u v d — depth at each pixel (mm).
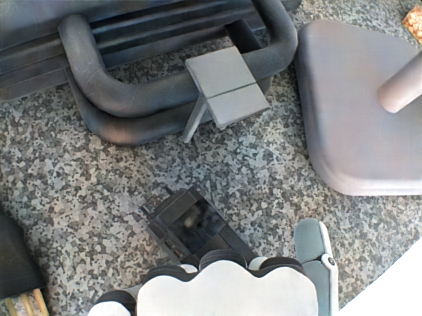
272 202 257
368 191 262
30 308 191
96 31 204
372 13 358
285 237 250
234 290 112
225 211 248
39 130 238
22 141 233
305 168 272
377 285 1175
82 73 174
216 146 262
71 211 225
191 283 117
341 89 279
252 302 110
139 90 178
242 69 187
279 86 293
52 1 169
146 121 215
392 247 267
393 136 276
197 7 226
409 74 248
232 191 254
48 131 239
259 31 309
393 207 279
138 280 220
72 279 211
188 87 185
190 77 186
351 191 260
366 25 347
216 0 230
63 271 212
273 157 269
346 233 262
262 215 252
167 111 221
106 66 242
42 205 222
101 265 218
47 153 234
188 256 201
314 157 265
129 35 226
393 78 268
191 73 182
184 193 205
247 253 209
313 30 295
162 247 212
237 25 259
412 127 285
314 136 267
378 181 259
